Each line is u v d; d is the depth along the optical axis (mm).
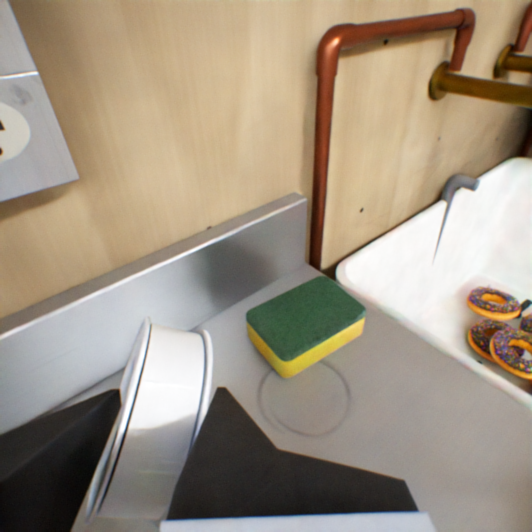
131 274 290
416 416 290
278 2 283
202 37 259
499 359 685
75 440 86
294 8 295
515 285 901
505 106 667
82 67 221
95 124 241
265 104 321
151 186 288
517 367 663
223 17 262
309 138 377
